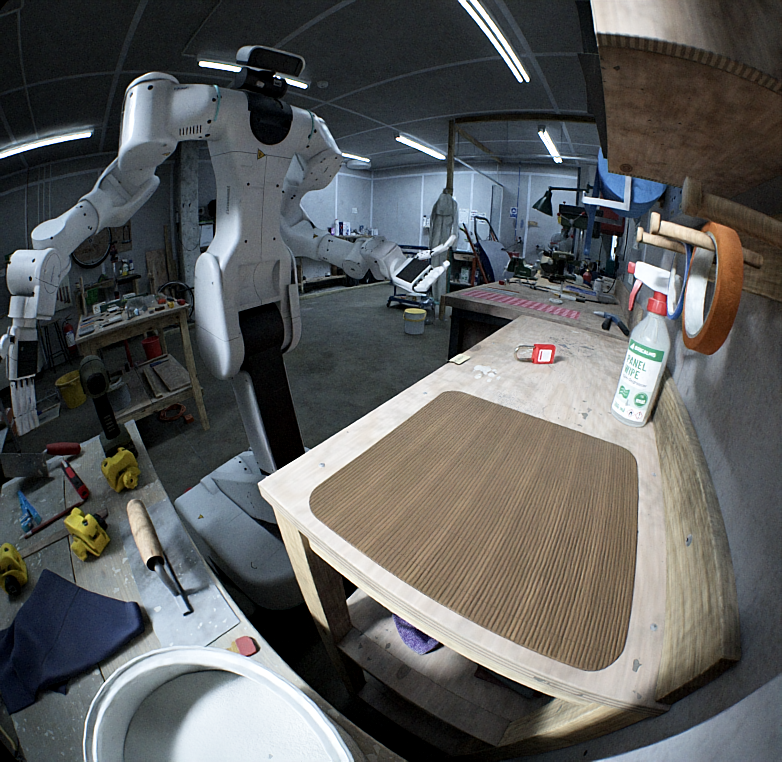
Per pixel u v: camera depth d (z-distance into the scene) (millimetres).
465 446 348
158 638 216
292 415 755
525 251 5445
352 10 1219
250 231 532
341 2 1119
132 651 185
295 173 707
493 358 611
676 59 63
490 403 440
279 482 285
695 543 152
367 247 803
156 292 1860
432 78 2264
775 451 102
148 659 114
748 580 85
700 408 256
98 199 377
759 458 120
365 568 210
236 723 118
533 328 841
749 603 73
